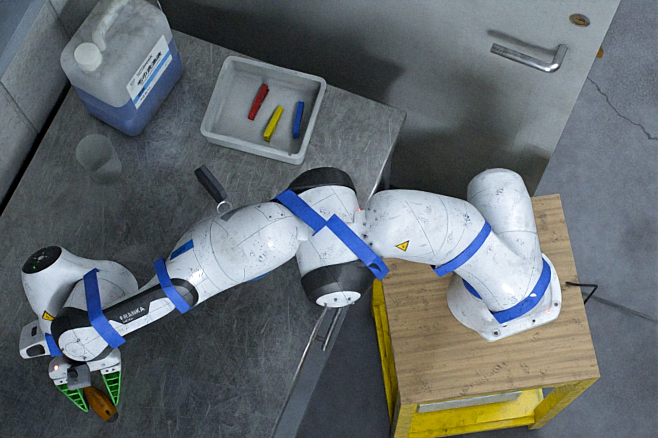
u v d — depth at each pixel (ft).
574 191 9.210
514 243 5.298
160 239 6.348
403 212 4.843
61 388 5.816
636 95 9.506
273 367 6.049
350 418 8.602
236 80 6.687
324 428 8.583
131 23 6.026
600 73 9.597
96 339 5.041
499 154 7.720
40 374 6.090
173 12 7.949
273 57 7.900
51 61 6.572
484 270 5.217
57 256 5.284
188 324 6.158
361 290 4.892
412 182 8.993
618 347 8.717
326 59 7.533
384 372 8.275
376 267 4.890
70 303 5.138
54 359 5.771
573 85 6.370
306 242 4.912
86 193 6.472
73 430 5.970
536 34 6.033
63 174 6.522
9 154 6.481
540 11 5.804
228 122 6.587
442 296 6.552
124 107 6.190
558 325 6.460
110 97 6.042
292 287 6.211
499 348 6.424
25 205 6.460
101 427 5.970
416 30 6.591
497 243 5.184
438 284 6.580
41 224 6.413
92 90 6.099
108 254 6.328
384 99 7.720
